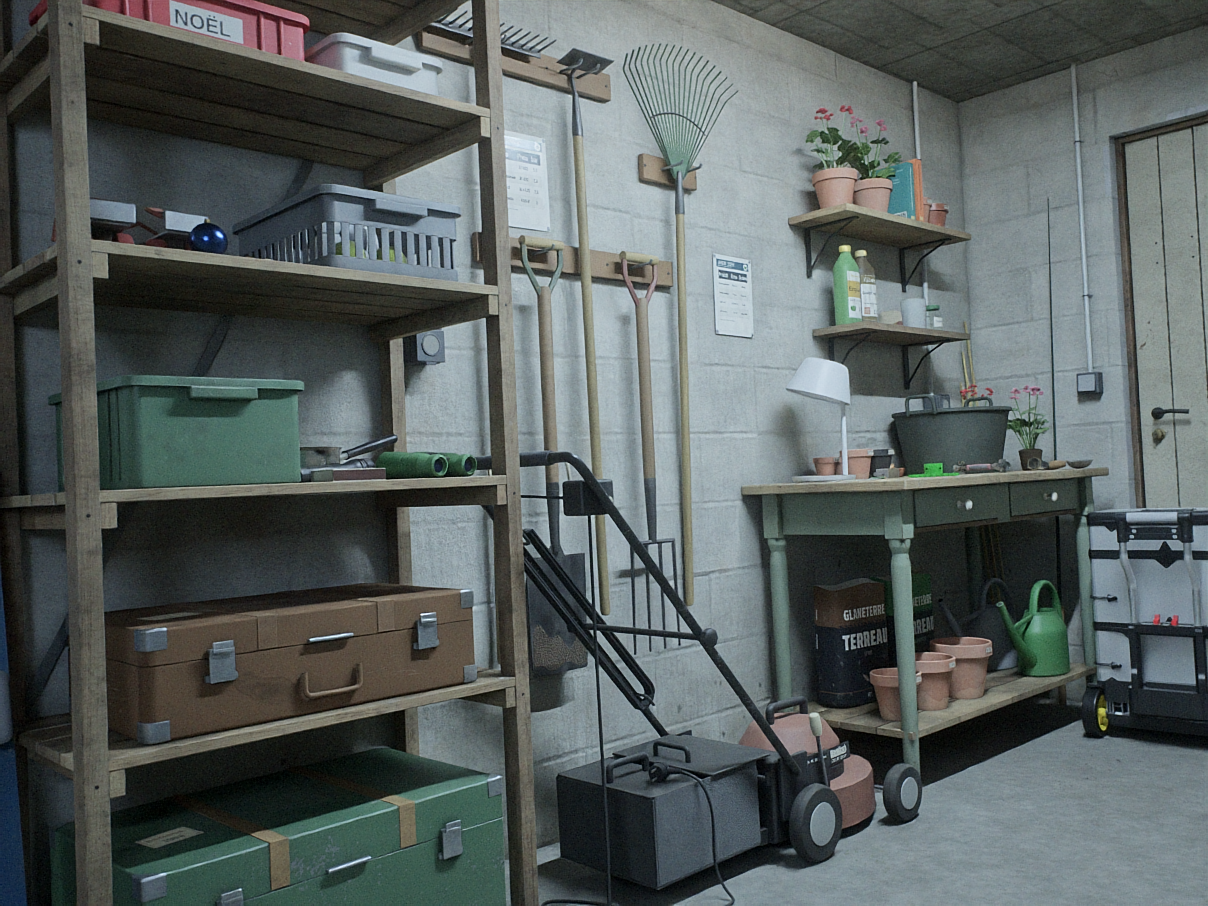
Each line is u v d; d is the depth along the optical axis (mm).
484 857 1972
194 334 2095
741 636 3172
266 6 1822
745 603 3190
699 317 3119
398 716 2324
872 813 2764
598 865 2307
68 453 1531
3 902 1633
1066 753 3250
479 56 2081
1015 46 3693
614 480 2850
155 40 1649
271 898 1683
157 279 1761
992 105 4137
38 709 1873
